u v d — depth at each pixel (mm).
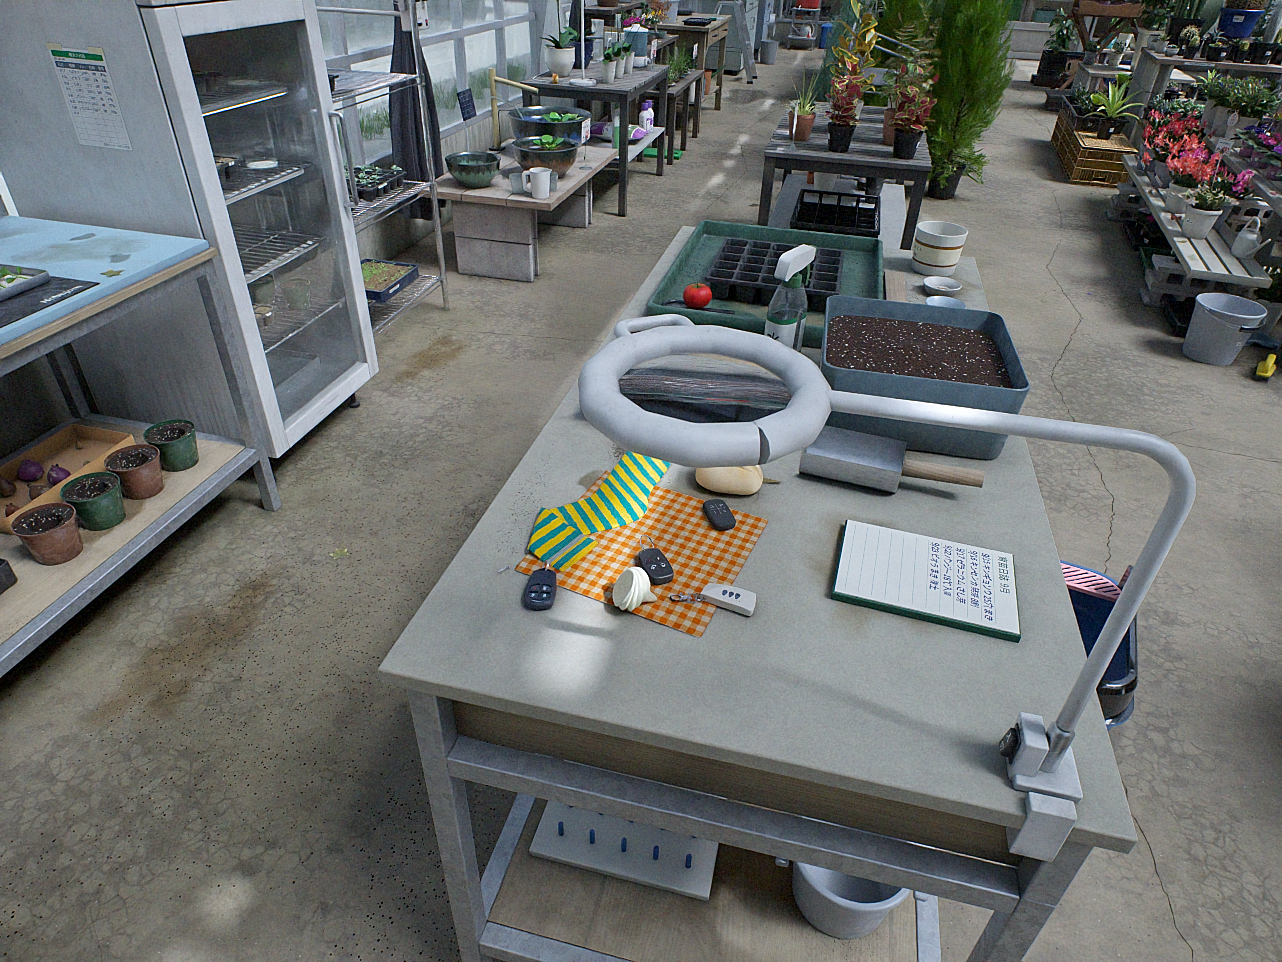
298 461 2590
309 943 1383
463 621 918
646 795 915
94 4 1733
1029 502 1150
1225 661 2001
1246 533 2443
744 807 907
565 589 967
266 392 2267
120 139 1900
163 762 1665
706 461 549
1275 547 2391
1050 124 7782
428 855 1519
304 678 1859
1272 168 3928
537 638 900
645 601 943
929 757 787
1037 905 831
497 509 1094
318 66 2254
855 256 1981
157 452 2052
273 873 1481
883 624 936
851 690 853
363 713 1784
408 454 2645
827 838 879
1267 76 5841
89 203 2024
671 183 5536
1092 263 4452
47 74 1853
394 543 2269
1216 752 1775
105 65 1805
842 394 602
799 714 825
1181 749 1778
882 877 869
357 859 1508
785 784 876
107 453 2118
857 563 1006
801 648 901
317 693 1825
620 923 1233
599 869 1289
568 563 1000
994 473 1209
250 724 1750
